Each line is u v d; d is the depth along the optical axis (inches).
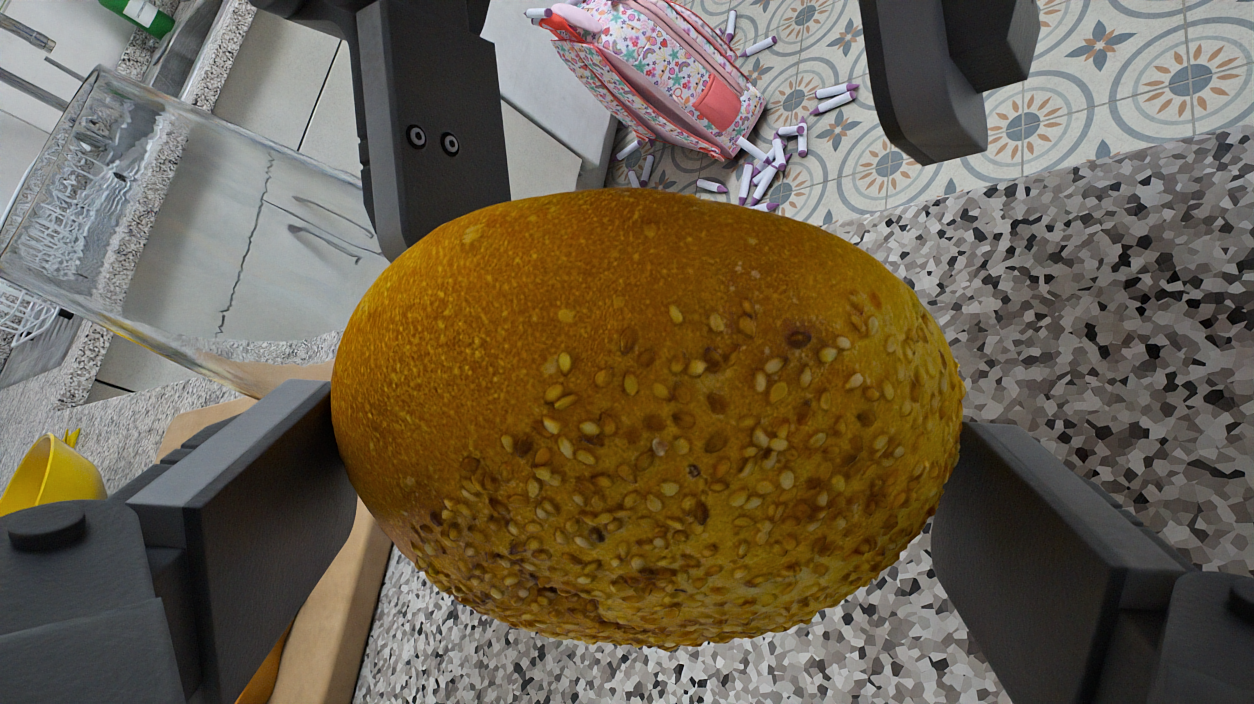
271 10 5.03
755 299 2.92
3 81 56.98
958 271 9.12
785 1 70.79
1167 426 7.13
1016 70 3.21
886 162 56.39
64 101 59.35
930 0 2.87
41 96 58.34
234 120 49.87
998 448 3.66
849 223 10.44
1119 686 2.71
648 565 3.17
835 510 3.15
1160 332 7.46
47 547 2.34
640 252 2.89
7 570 2.24
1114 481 7.25
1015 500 3.41
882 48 2.97
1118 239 8.04
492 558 3.25
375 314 3.24
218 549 2.85
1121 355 7.61
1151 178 8.04
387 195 4.44
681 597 3.38
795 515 3.07
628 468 2.88
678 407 2.85
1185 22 45.58
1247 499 6.54
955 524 4.01
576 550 3.13
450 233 3.13
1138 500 7.06
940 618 7.82
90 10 64.93
